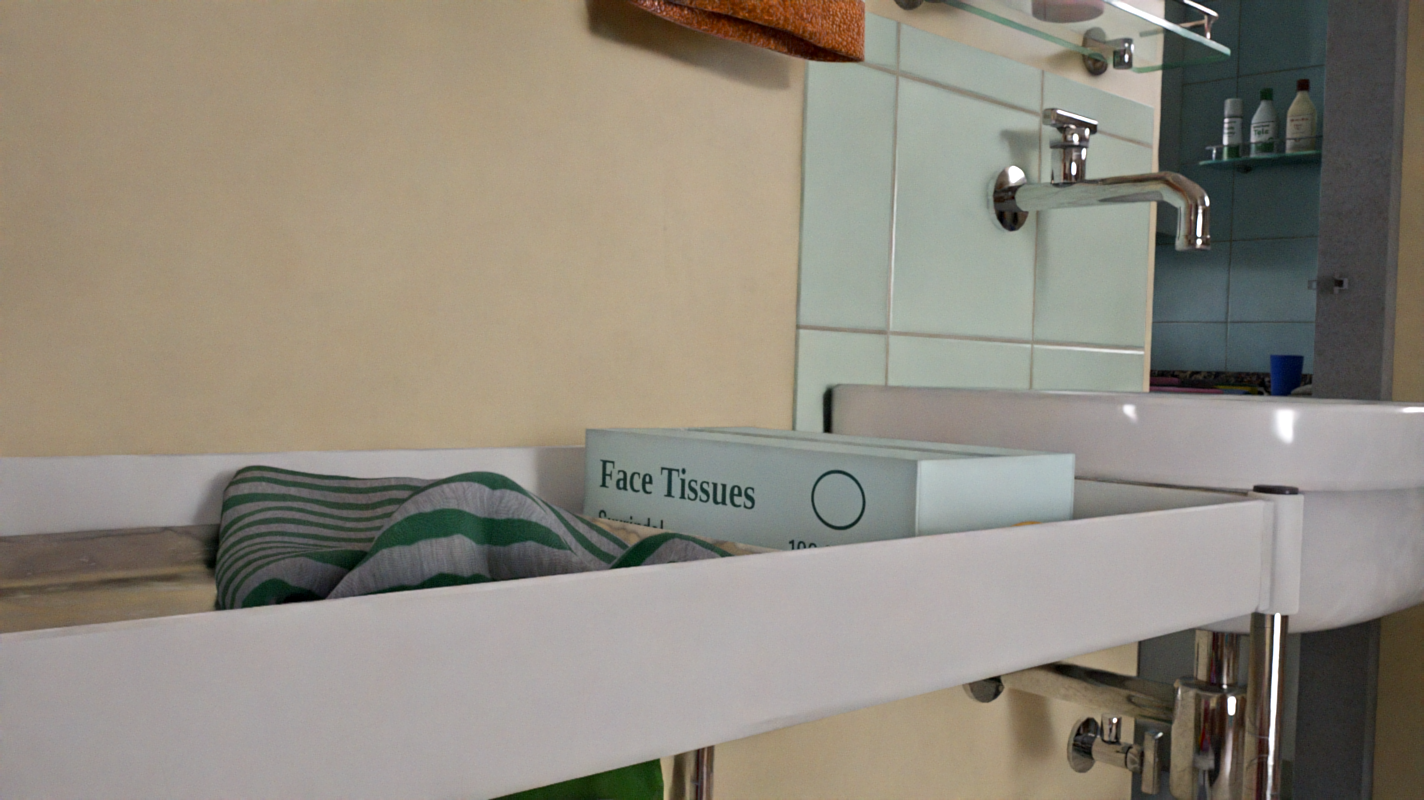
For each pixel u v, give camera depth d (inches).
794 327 36.33
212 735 9.35
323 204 26.48
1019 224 42.94
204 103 24.72
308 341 26.39
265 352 25.77
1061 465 22.73
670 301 33.10
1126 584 18.38
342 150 26.72
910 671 15.01
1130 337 48.82
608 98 31.45
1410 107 80.76
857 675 14.35
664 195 32.82
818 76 36.29
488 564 16.24
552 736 11.48
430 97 28.09
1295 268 118.14
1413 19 80.64
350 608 10.07
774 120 35.44
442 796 10.73
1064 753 47.19
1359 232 81.13
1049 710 46.36
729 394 34.69
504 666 11.09
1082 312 46.39
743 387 35.04
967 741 42.94
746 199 34.82
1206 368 124.38
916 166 39.48
